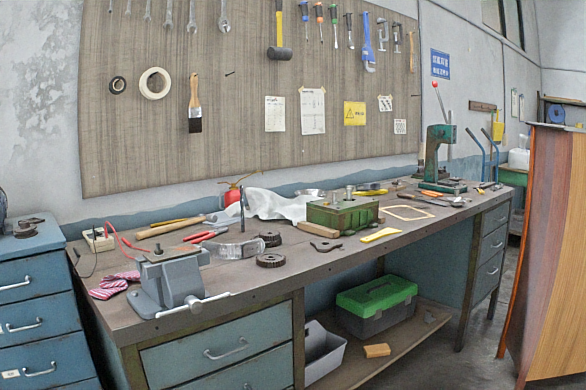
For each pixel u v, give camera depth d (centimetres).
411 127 239.2
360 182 218.9
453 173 294.6
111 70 117.9
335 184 205.7
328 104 188.6
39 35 98.2
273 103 166.9
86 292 87.0
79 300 118.2
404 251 221.7
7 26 88.1
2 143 97.5
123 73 121.2
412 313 200.8
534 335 142.8
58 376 84.6
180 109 139.2
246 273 99.7
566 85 436.6
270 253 109.5
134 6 117.2
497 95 343.6
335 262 109.2
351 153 205.3
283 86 168.9
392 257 228.9
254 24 152.7
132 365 73.4
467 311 192.4
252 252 111.4
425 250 210.8
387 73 215.4
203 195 156.0
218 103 149.5
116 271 97.5
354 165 213.2
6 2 84.5
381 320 184.4
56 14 100.3
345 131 199.6
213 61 144.2
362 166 217.9
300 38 170.1
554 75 447.8
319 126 186.8
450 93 275.0
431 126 200.2
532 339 144.2
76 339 88.4
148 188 139.4
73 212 120.4
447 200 178.9
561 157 131.0
